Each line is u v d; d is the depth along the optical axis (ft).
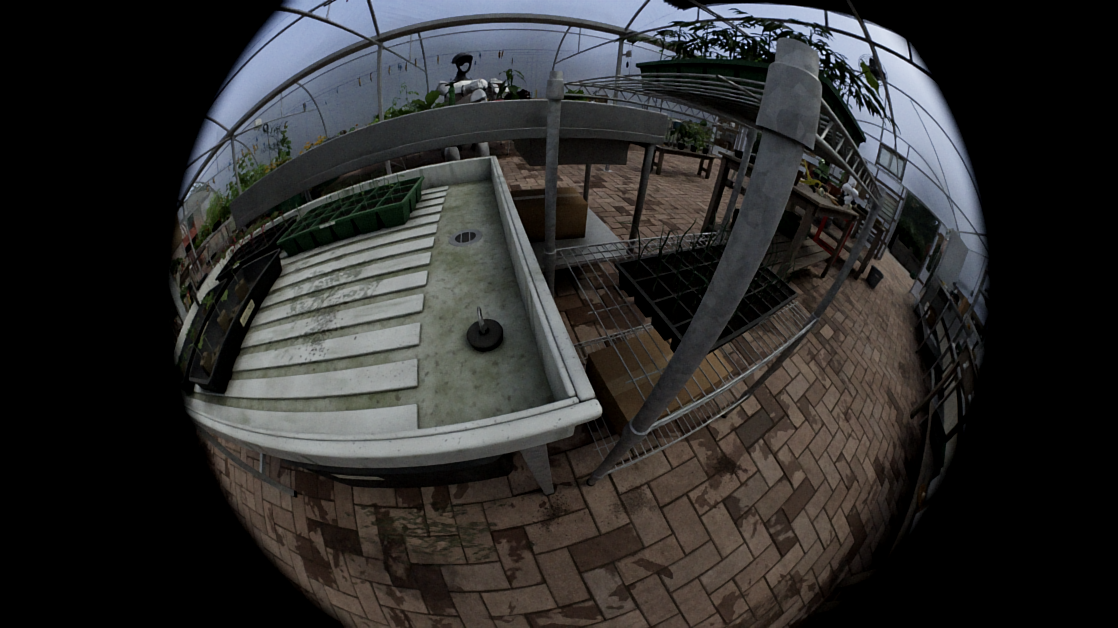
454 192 2.007
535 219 4.105
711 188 11.701
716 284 0.490
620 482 2.298
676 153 11.642
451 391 0.707
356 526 1.212
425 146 2.115
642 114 2.706
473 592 1.093
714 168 17.199
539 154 3.202
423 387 0.698
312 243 1.215
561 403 0.502
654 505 2.067
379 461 0.438
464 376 0.755
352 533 1.099
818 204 2.846
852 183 5.455
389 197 1.465
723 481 2.207
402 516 1.576
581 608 1.092
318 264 1.128
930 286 4.047
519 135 2.447
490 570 1.363
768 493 1.948
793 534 1.337
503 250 1.323
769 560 1.170
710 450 2.552
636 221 3.902
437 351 0.812
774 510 1.729
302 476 1.277
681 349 0.638
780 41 0.175
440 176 2.086
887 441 1.689
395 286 1.021
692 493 2.144
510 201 1.276
